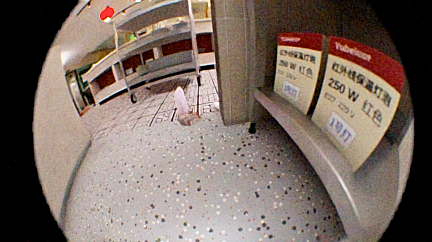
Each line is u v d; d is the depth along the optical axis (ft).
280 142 1.316
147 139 1.529
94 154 1.224
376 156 0.213
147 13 1.475
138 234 0.495
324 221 0.472
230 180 1.001
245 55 1.071
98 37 3.753
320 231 0.415
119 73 4.343
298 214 0.630
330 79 0.366
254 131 1.461
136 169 1.088
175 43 4.902
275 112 0.786
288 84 0.741
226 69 1.145
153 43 2.333
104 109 3.550
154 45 2.689
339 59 0.259
